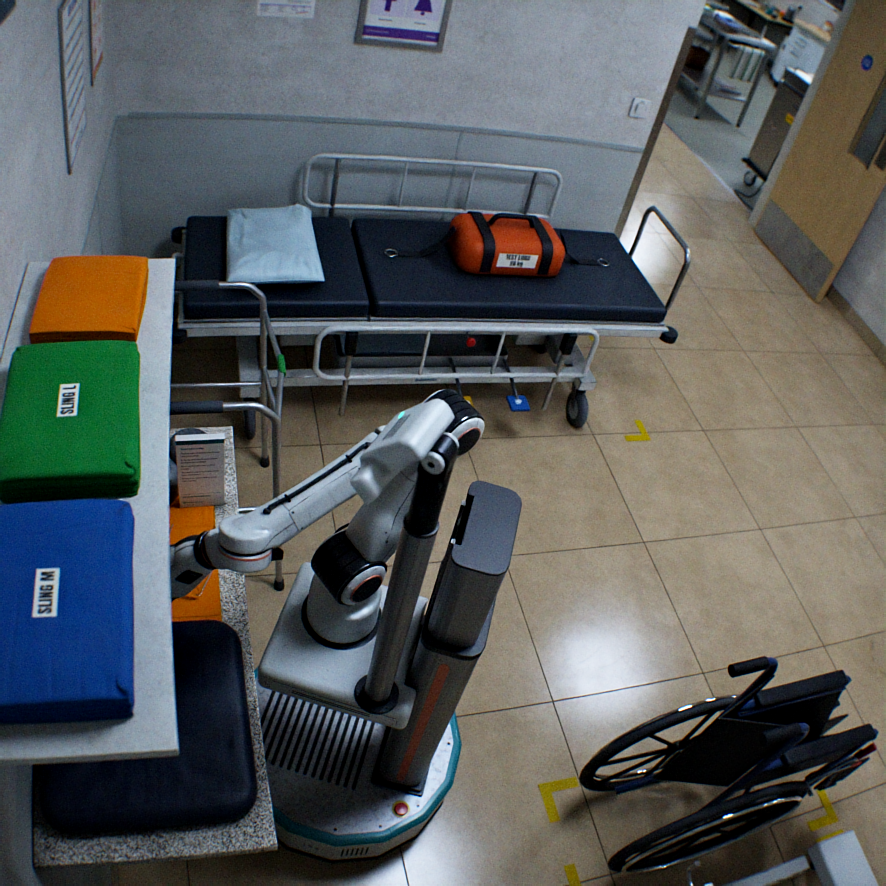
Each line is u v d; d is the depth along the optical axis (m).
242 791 1.225
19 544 0.910
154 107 2.700
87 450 1.035
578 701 2.535
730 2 9.495
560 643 2.684
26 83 1.277
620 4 2.839
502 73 2.968
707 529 3.215
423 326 2.804
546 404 3.264
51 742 0.803
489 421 3.394
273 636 1.564
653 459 3.447
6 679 0.785
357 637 1.576
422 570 1.183
